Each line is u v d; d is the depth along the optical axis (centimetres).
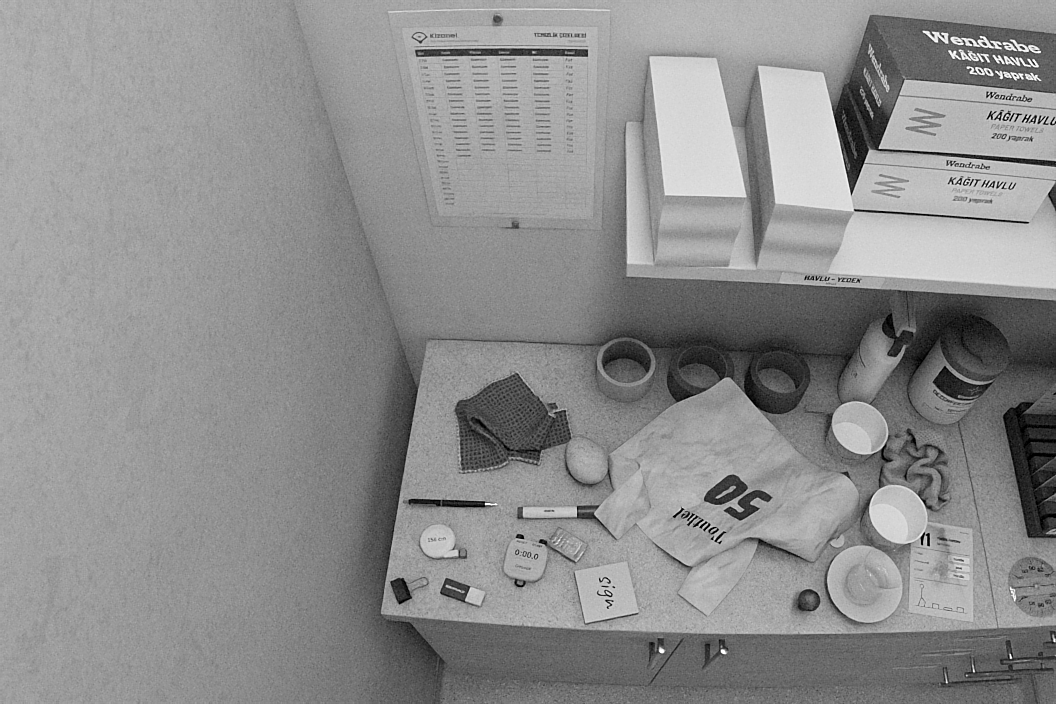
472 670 156.2
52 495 40.2
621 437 113.2
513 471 110.7
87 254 43.2
